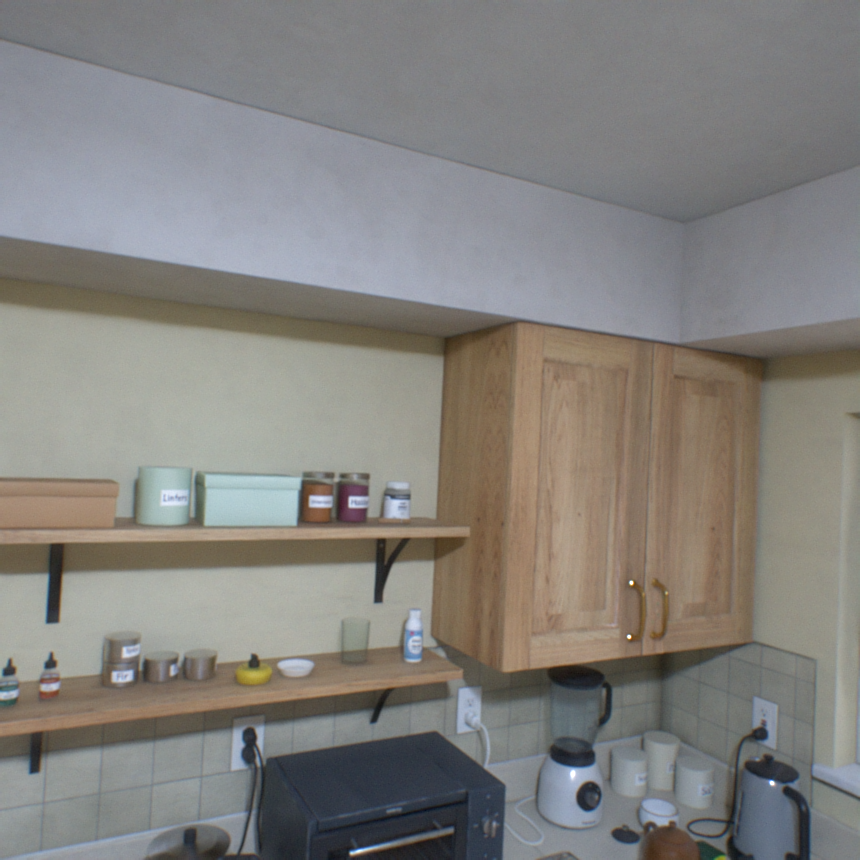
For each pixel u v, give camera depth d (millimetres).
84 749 1438
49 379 1419
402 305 1455
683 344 1765
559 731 1822
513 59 1072
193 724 1537
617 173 1478
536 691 1964
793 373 1864
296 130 1297
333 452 1699
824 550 1763
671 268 1738
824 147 1314
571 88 1148
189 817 1533
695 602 1803
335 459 1701
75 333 1441
